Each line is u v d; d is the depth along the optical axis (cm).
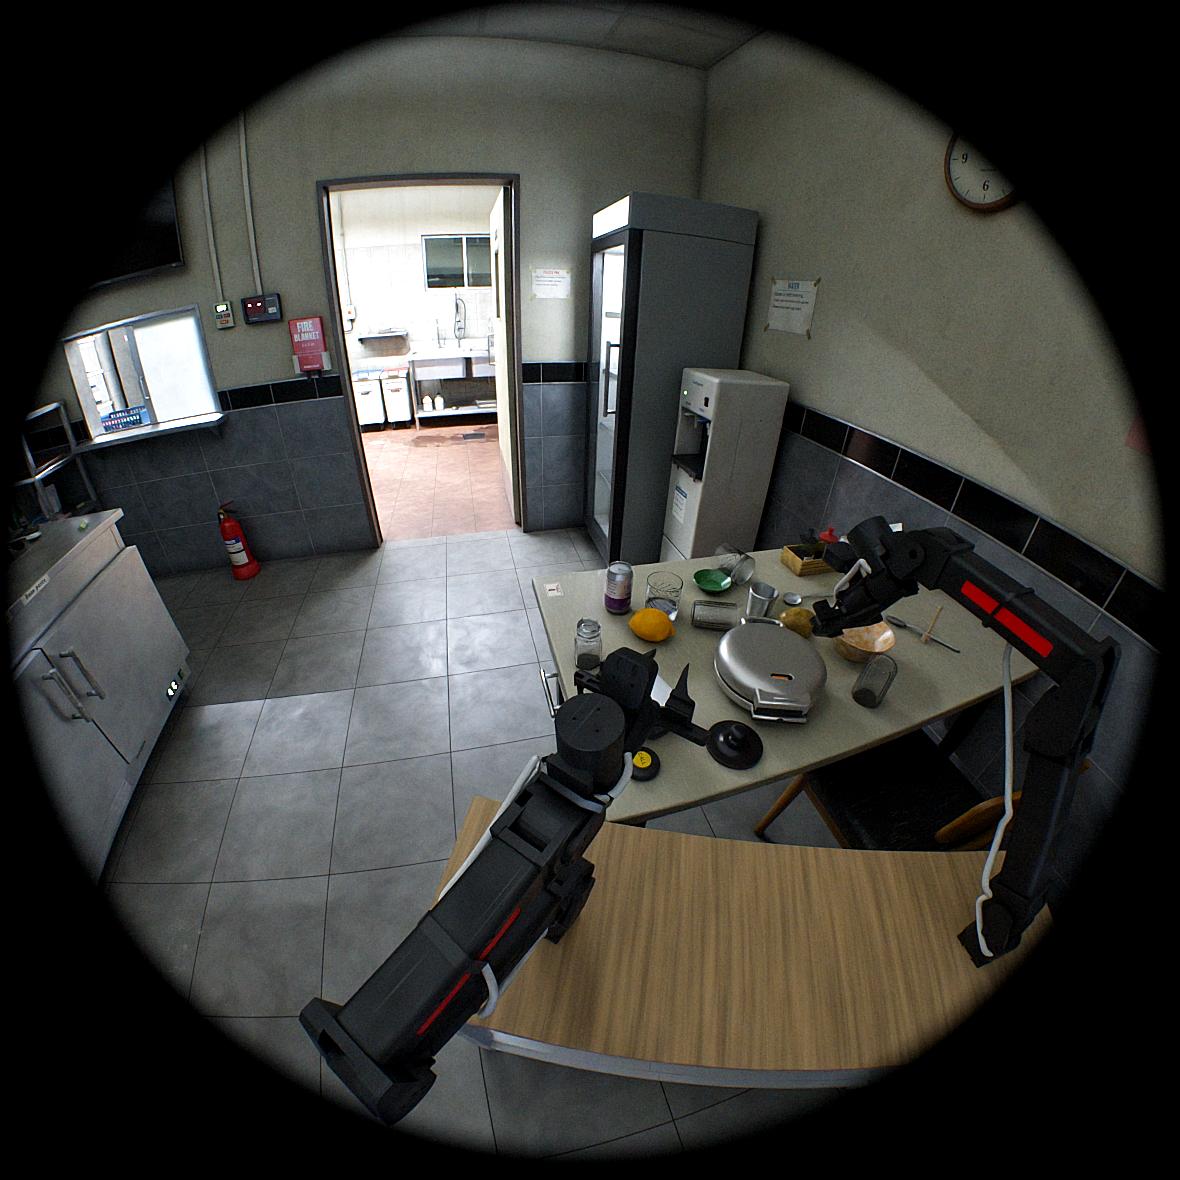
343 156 164.5
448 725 168.0
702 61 165.9
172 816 122.4
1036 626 37.5
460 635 212.4
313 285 193.4
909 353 121.3
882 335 129.5
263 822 127.3
